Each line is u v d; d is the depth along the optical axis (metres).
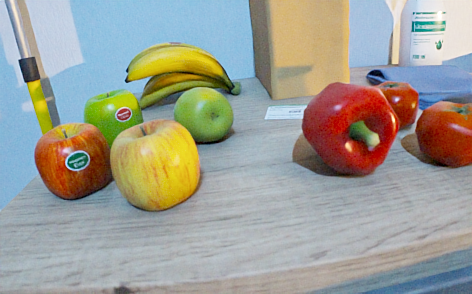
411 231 0.171
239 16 0.599
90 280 0.162
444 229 0.167
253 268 0.163
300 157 0.280
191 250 0.182
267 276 0.161
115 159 0.208
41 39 0.580
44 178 0.234
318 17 0.421
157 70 0.432
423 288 0.180
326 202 0.212
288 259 0.166
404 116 0.290
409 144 0.278
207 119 0.311
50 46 0.588
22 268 0.173
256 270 0.162
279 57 0.437
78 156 0.232
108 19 0.578
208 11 0.590
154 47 0.486
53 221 0.221
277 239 0.183
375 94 0.214
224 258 0.173
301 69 0.453
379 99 0.212
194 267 0.168
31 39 0.577
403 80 0.456
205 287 0.162
